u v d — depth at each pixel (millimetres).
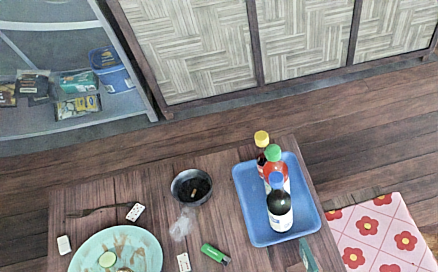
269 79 1982
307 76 2028
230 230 863
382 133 1968
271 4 1616
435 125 1991
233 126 2000
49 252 839
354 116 2029
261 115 2038
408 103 2072
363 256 1144
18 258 1629
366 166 1863
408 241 1164
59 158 1899
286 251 835
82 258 810
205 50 1713
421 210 1733
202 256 831
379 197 1247
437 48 2300
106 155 1906
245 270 814
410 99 2087
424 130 1974
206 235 857
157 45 1620
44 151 1921
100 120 1907
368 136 1959
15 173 1851
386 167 1858
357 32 1875
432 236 1383
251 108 2064
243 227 867
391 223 1200
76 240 853
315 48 1896
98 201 905
